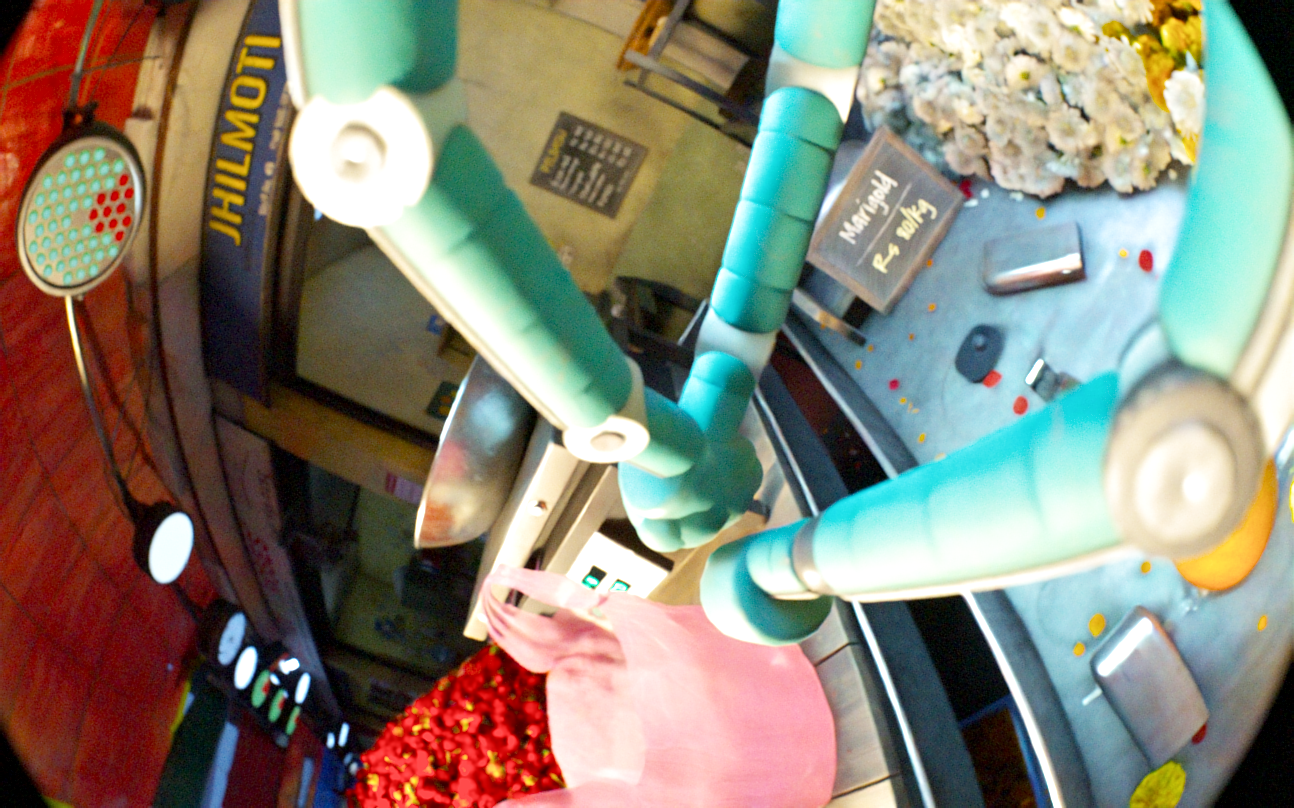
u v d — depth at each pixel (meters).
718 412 0.078
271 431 1.462
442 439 0.422
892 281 0.492
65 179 0.165
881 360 0.506
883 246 0.473
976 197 0.398
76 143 0.154
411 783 0.517
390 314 2.304
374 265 2.653
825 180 0.063
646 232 2.946
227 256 1.031
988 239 0.375
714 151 2.643
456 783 0.518
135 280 0.685
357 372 1.817
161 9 0.243
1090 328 0.239
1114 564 0.167
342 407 1.571
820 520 0.055
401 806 0.474
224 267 1.050
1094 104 0.164
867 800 0.178
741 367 0.077
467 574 5.817
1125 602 0.145
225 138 0.820
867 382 0.519
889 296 0.502
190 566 1.369
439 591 5.374
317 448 1.509
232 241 1.008
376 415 1.661
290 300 1.334
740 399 0.078
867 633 0.277
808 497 0.408
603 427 0.064
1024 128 0.265
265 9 0.620
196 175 0.809
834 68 0.051
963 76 0.316
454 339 2.418
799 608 0.071
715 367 0.078
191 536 0.794
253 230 1.002
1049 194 0.292
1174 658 0.074
